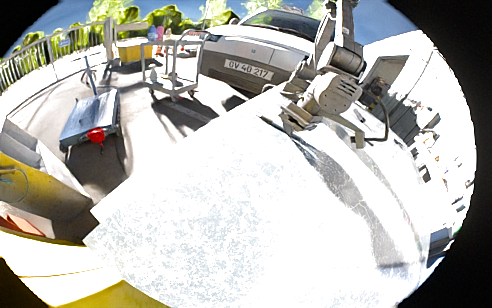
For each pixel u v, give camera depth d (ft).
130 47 7.678
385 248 0.502
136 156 3.336
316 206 0.727
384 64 8.520
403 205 0.818
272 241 0.574
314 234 0.610
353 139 0.682
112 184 2.744
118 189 0.624
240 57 3.866
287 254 0.531
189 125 4.338
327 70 0.555
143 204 0.599
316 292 0.358
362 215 0.709
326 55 0.537
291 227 0.631
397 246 0.488
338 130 1.381
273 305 0.323
